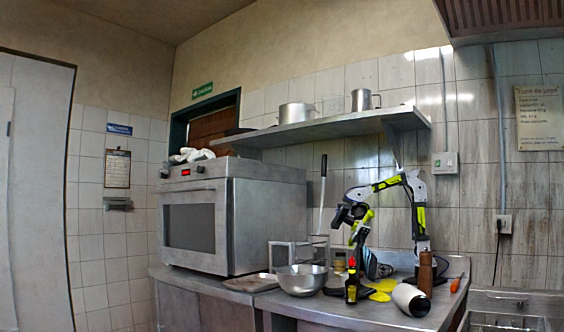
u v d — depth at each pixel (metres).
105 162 2.049
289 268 1.177
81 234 1.908
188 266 1.332
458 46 1.319
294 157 1.820
